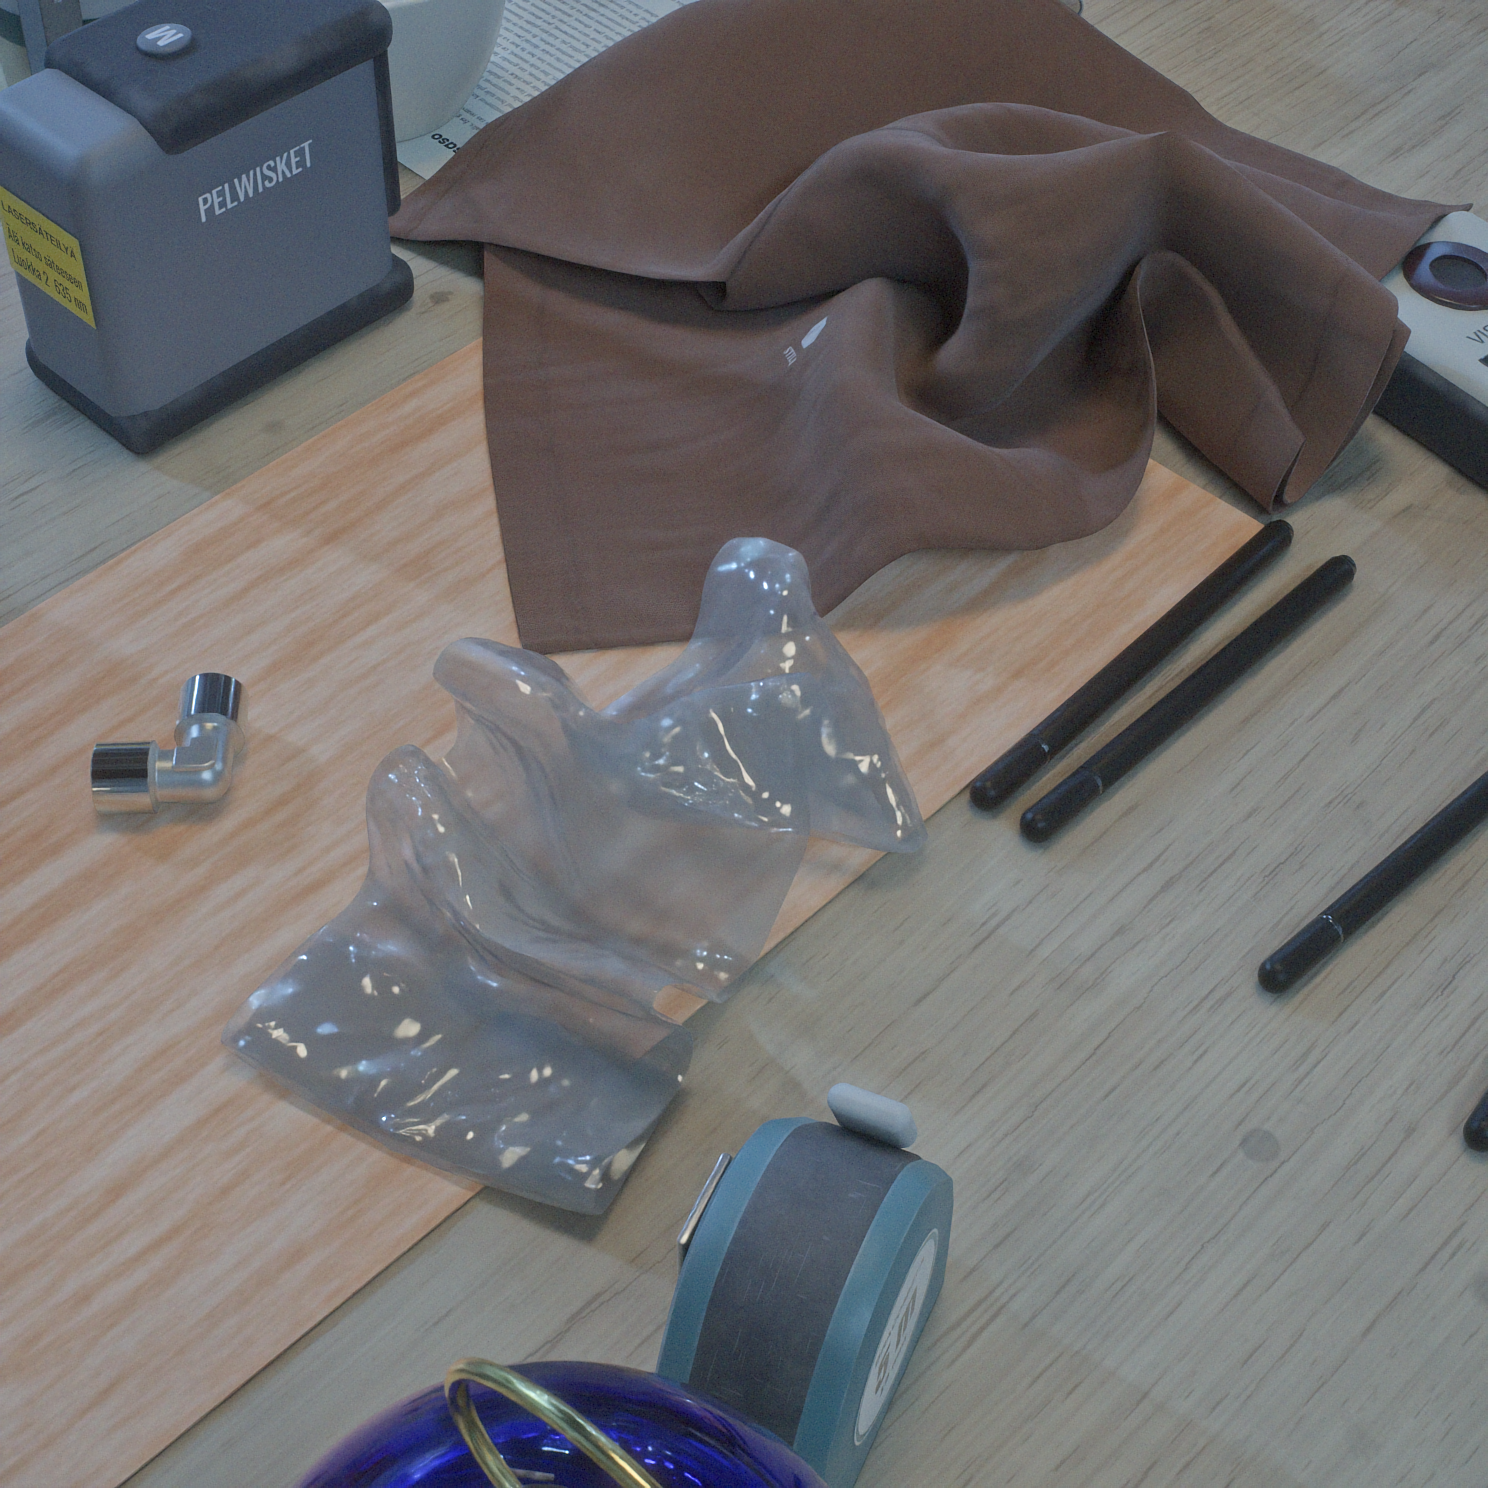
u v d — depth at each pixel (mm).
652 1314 491
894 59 772
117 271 633
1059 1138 524
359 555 648
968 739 605
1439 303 692
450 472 673
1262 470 656
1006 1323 491
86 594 636
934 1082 534
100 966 549
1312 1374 483
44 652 620
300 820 582
